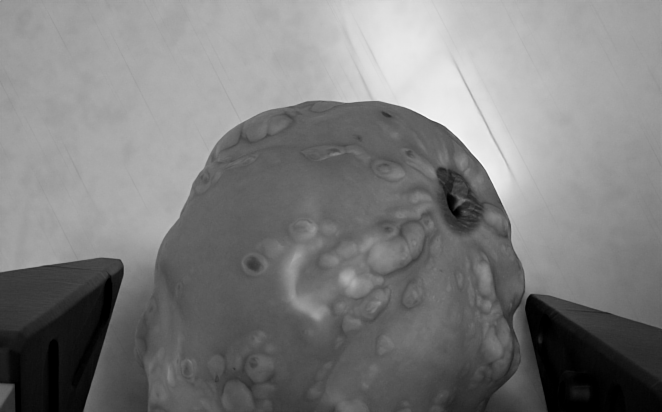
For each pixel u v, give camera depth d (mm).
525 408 192
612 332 131
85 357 134
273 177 133
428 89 192
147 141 199
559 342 141
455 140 155
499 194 191
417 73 192
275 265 128
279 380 131
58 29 200
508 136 191
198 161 198
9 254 203
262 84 196
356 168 135
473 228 144
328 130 142
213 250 133
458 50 191
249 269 129
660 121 187
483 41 190
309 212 130
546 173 190
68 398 122
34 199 202
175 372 140
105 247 201
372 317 130
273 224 130
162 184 199
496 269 146
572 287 190
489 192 152
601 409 119
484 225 145
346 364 132
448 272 138
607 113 188
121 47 199
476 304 140
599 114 188
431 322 134
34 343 103
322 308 128
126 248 200
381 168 137
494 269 145
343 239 129
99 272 142
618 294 189
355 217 131
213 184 139
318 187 131
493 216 146
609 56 188
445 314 135
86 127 200
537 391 192
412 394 136
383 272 130
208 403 138
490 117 191
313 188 131
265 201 131
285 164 134
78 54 200
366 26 193
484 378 143
